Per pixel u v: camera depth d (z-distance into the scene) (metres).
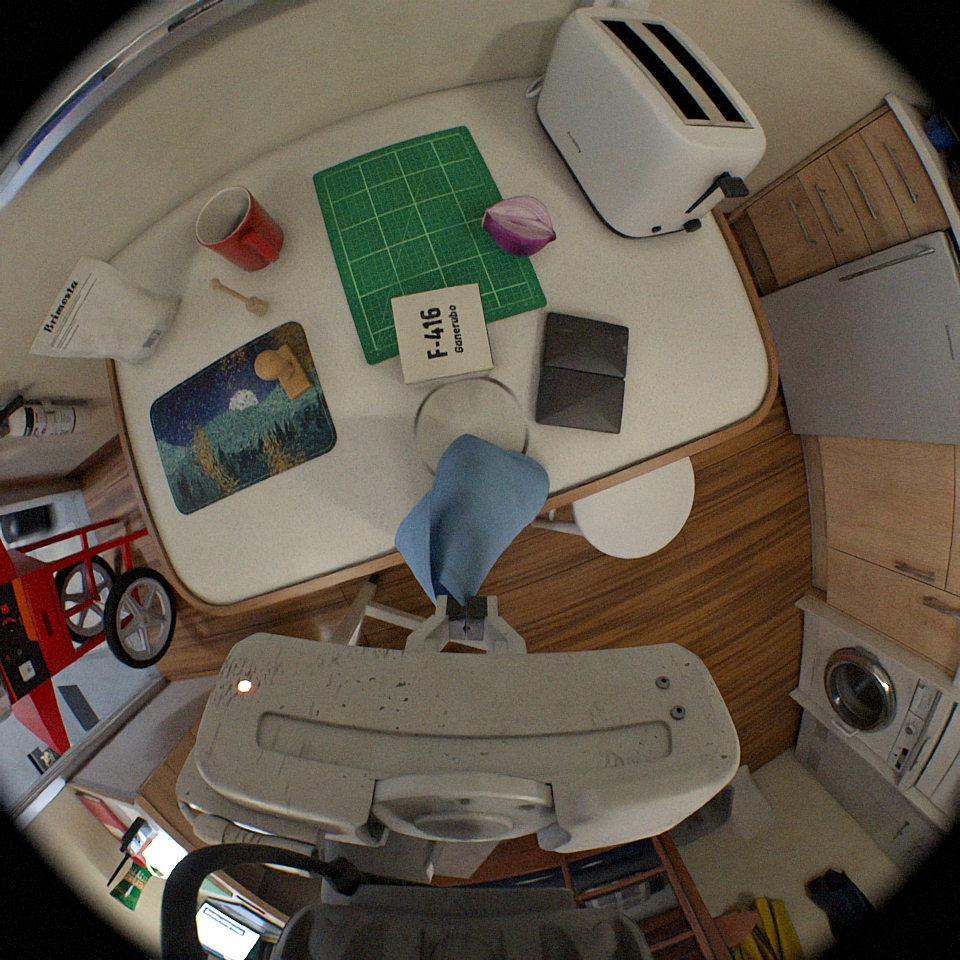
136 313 0.305
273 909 0.589
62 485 0.965
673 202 0.303
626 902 0.897
